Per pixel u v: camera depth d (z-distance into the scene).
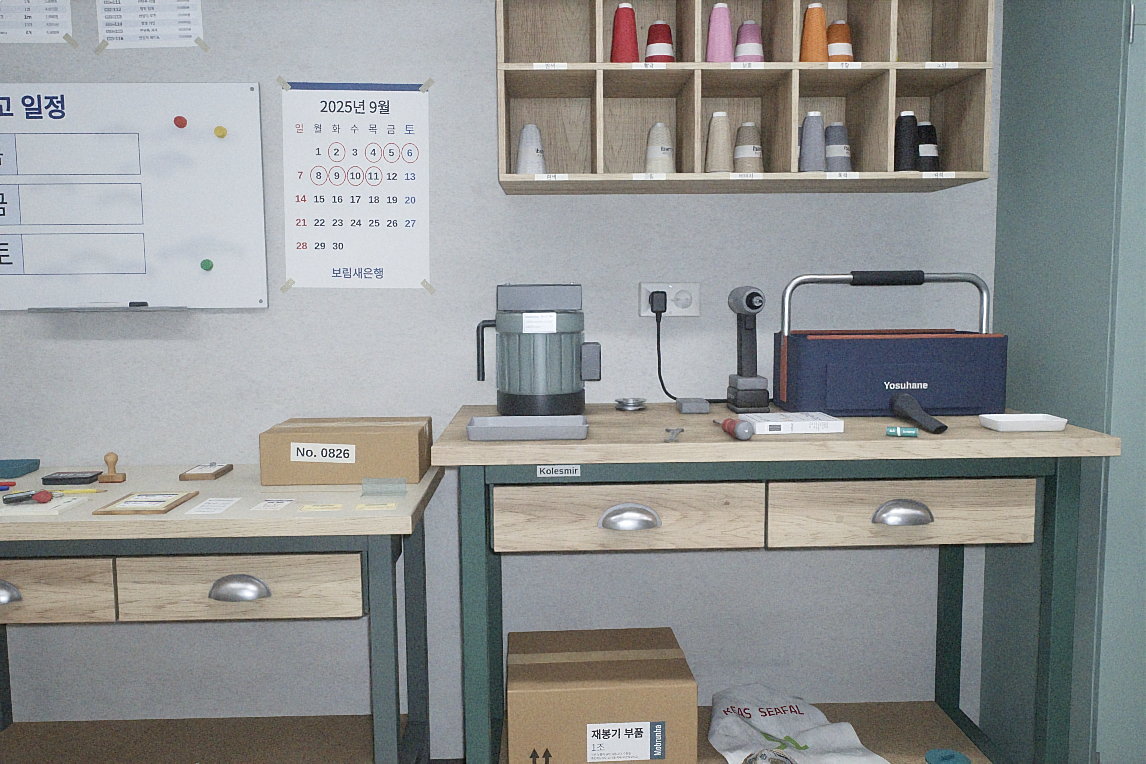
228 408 2.046
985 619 2.124
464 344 2.048
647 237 2.037
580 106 1.996
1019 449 1.539
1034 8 1.879
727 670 2.137
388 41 1.982
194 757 1.883
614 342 2.057
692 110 1.772
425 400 2.057
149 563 1.603
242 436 2.053
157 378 2.035
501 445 1.518
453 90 1.995
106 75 1.971
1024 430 1.607
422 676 2.025
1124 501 1.656
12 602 1.603
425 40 1.984
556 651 1.882
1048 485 1.615
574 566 2.103
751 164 1.906
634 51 1.776
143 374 2.034
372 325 2.038
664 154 1.901
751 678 2.141
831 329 2.069
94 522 1.549
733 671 2.138
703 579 2.115
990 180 2.047
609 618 2.117
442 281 2.033
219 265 2.004
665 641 1.930
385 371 2.049
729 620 2.126
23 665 2.088
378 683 1.631
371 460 1.815
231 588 1.589
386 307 2.035
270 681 2.108
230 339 2.032
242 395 2.044
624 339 2.057
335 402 2.052
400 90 1.991
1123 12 1.592
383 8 1.975
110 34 1.963
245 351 2.035
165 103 1.968
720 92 1.948
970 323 2.076
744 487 1.576
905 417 1.744
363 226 2.016
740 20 1.989
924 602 2.135
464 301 2.039
